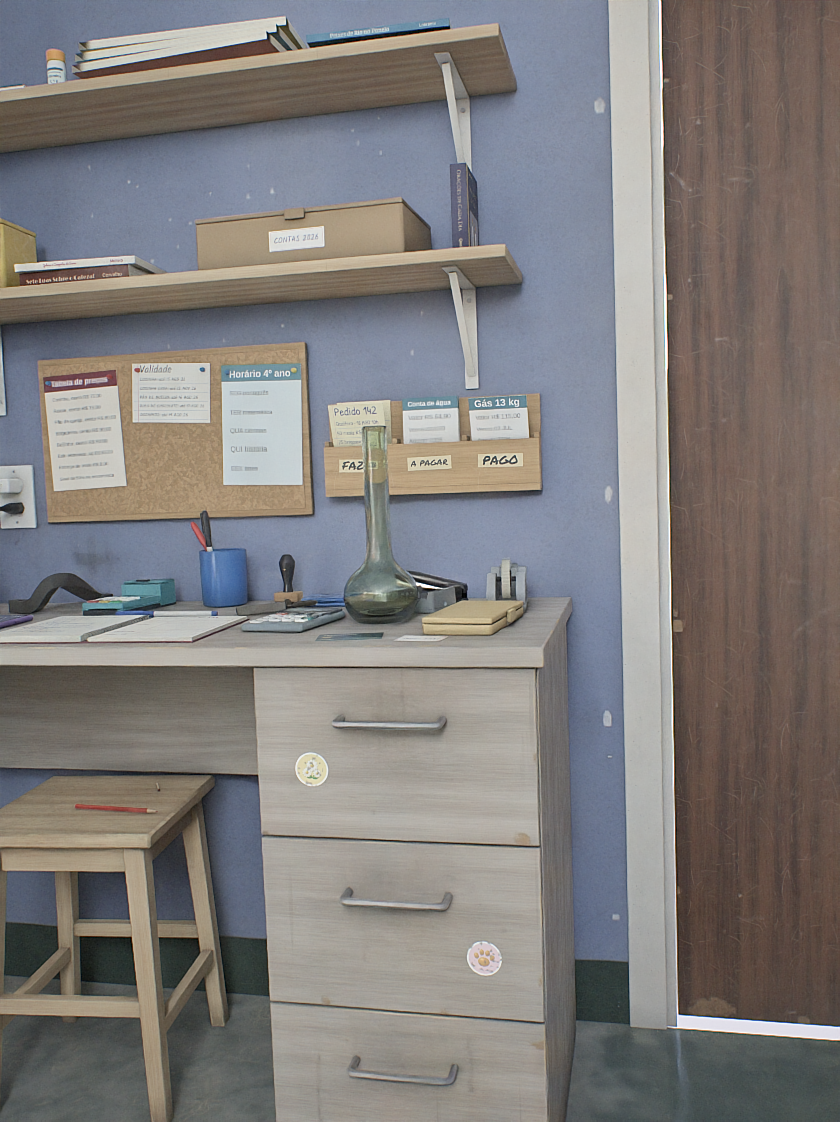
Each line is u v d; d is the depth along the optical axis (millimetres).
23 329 1847
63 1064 1653
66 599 1875
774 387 1603
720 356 1616
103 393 1800
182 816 1653
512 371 1664
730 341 1611
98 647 1285
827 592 1612
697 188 1602
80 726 1795
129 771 1877
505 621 1325
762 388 1607
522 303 1651
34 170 1815
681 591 1660
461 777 1206
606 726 1680
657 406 1620
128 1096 1559
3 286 1666
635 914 1685
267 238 1528
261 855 1834
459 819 1211
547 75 1612
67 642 1325
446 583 1623
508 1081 1226
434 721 1208
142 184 1774
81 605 1783
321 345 1729
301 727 1245
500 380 1669
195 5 1726
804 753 1640
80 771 1899
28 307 1692
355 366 1720
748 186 1586
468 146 1639
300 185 1713
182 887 1874
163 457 1788
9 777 1933
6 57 1809
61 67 1668
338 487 1694
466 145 1640
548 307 1643
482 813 1205
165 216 1770
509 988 1216
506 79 1570
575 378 1643
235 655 1244
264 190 1728
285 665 1232
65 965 1767
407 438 1682
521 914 1205
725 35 1574
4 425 1872
